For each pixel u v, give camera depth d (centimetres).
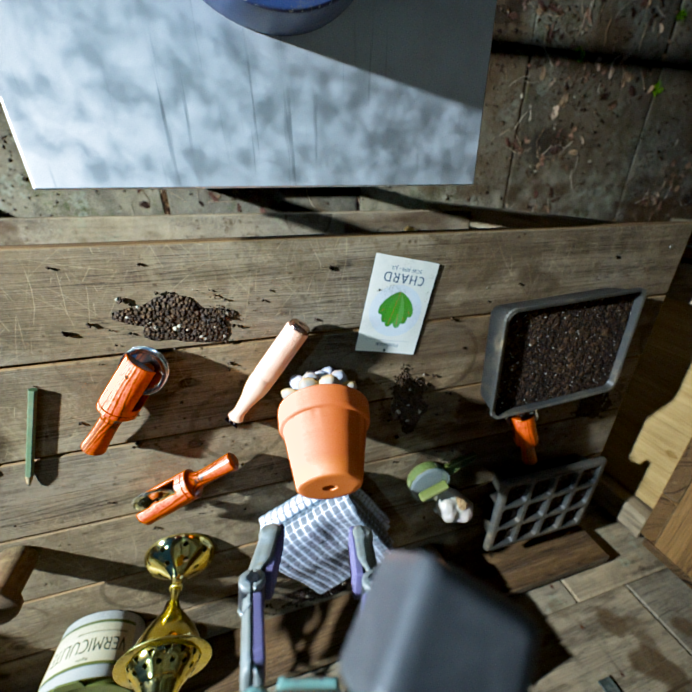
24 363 34.9
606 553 75.4
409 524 64.5
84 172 26.5
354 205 114.9
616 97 125.6
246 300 38.6
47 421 37.8
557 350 50.5
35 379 35.7
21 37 22.8
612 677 59.2
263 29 25.4
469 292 46.7
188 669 39.2
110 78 24.8
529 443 58.3
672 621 66.7
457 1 28.8
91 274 33.3
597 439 70.9
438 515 65.9
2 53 22.8
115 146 26.4
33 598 47.1
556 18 109.0
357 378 47.3
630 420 82.4
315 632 62.0
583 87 120.5
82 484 42.2
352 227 88.0
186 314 37.0
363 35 28.0
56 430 38.5
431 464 57.7
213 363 40.5
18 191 89.3
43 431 38.2
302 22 24.5
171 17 24.4
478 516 70.0
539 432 64.3
